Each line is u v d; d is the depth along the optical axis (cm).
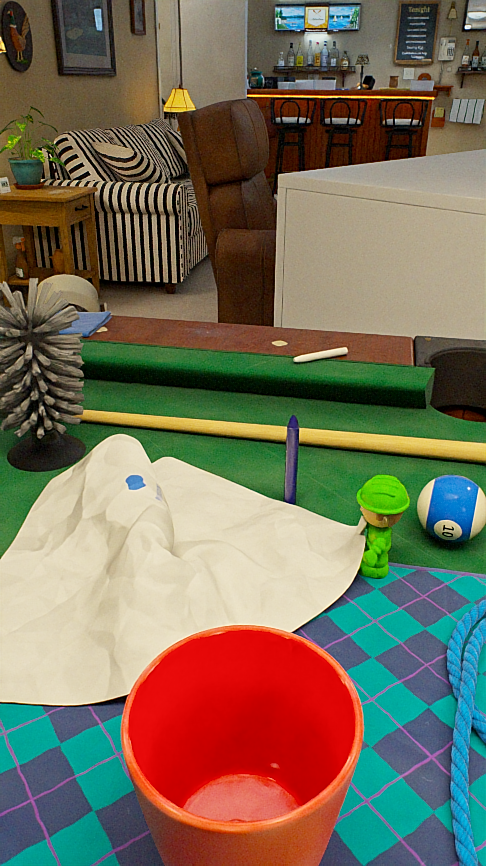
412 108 635.6
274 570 52.6
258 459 69.8
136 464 57.9
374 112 689.5
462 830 34.1
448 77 784.8
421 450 69.3
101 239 389.4
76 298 297.6
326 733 33.0
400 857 33.9
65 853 34.0
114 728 40.5
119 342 88.1
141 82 570.1
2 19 361.2
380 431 75.6
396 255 135.7
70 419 68.1
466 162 175.1
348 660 45.5
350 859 33.8
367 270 141.6
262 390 83.6
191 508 60.2
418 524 59.7
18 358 64.8
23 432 66.0
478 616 48.3
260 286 247.2
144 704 31.5
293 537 55.5
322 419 78.2
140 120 576.3
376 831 35.0
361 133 700.5
